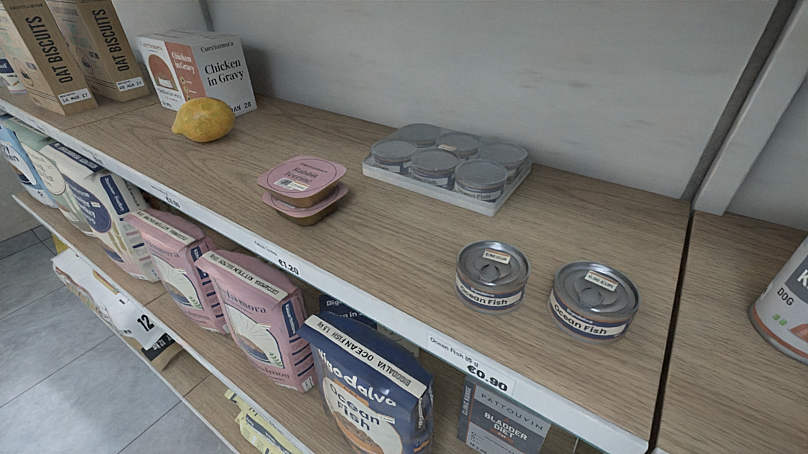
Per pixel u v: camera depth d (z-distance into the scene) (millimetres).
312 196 432
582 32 458
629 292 321
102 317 1357
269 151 633
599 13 440
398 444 557
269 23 756
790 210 429
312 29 699
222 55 705
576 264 348
